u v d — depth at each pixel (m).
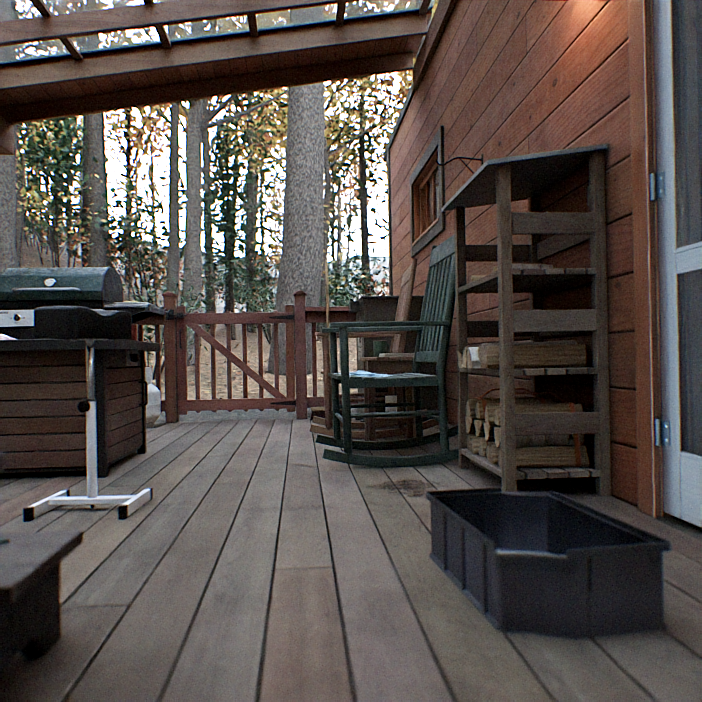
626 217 1.988
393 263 6.887
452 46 4.141
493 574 1.123
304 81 5.243
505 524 1.543
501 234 2.086
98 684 0.941
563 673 0.949
